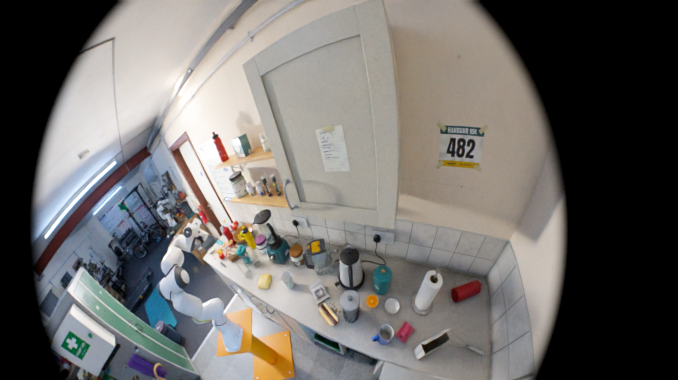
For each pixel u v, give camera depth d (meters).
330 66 0.361
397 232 0.924
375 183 0.523
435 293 0.635
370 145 0.453
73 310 0.526
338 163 0.554
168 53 0.617
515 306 0.352
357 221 0.660
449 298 0.726
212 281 2.826
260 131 1.013
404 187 0.746
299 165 0.651
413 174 0.679
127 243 5.387
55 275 1.290
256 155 0.945
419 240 0.860
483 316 0.558
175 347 1.740
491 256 0.589
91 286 0.873
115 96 0.561
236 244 1.744
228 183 1.622
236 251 1.377
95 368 0.577
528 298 0.285
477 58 0.247
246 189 1.350
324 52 0.341
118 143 1.256
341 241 1.262
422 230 0.811
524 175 0.314
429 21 0.273
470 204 0.564
